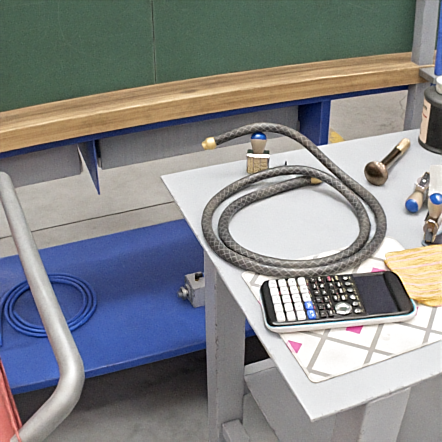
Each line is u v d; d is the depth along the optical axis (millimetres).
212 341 1293
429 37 1345
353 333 794
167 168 2758
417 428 1235
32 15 1067
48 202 2552
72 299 1737
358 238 930
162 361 1865
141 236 1971
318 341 784
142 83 1210
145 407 1724
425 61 1374
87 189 2628
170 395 1760
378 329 799
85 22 1110
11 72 1106
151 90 1250
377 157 1159
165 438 1638
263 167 1097
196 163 2791
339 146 1191
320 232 972
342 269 884
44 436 614
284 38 1264
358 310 801
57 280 1788
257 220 998
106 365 1542
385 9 1307
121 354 1573
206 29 1198
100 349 1586
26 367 1529
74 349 641
